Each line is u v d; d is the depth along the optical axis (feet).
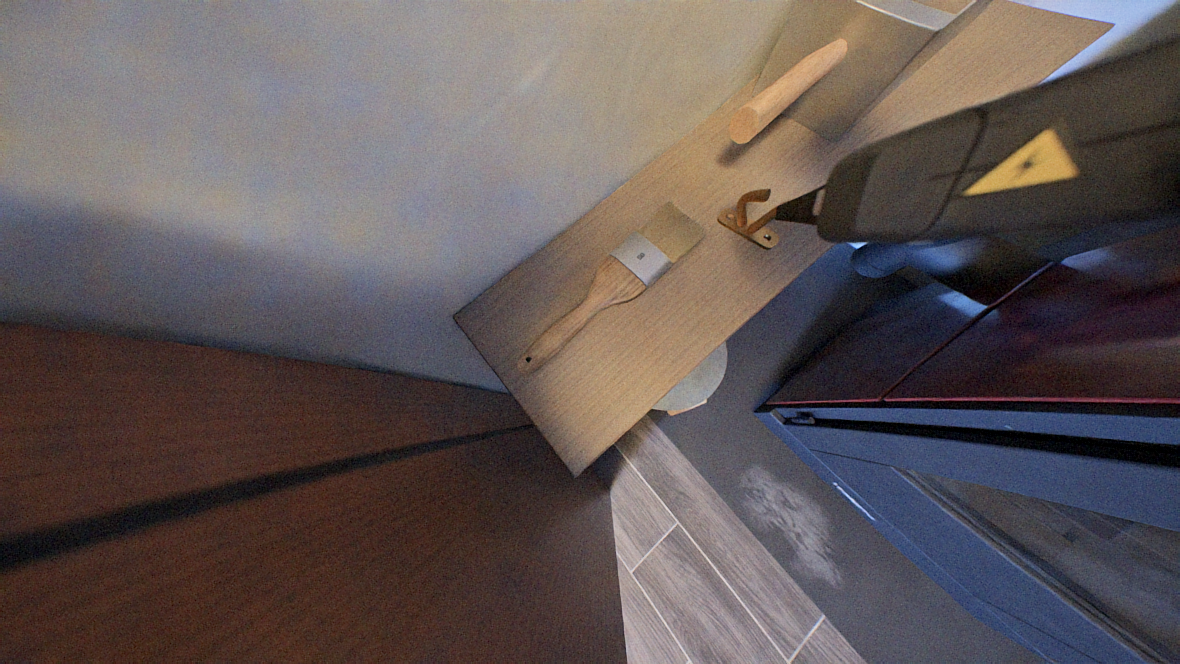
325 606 0.378
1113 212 0.307
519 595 0.657
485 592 0.582
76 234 0.383
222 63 0.345
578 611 0.819
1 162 0.337
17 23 0.300
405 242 0.600
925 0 1.067
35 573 0.285
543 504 1.103
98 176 0.360
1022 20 1.013
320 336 0.649
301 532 0.405
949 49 1.013
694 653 2.270
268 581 0.356
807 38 0.870
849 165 0.383
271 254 0.482
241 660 0.315
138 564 0.311
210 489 0.211
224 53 0.342
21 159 0.339
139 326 0.470
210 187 0.398
